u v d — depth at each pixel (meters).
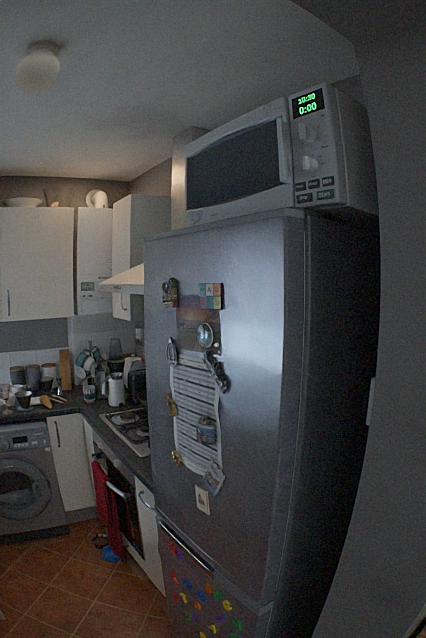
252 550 0.692
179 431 0.920
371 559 0.503
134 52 0.959
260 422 0.660
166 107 1.441
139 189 2.582
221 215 0.810
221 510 0.784
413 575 0.421
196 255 0.803
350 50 0.878
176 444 0.938
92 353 2.432
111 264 2.427
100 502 1.703
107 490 1.694
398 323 0.488
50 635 1.057
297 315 0.612
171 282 0.875
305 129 0.568
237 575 0.743
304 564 0.744
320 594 0.846
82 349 2.524
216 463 0.788
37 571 1.543
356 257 0.708
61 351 2.464
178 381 0.900
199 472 0.847
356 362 0.739
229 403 0.736
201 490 0.840
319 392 0.670
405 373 0.480
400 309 0.484
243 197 0.753
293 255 0.596
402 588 0.433
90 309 2.369
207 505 0.823
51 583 1.469
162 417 0.996
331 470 0.735
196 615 0.958
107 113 1.451
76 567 1.662
